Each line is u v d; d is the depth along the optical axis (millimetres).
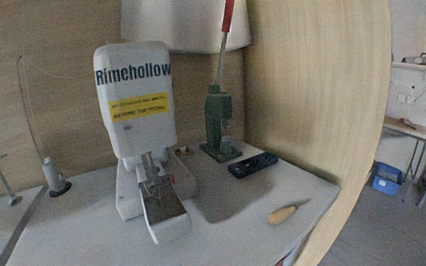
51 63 321
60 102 378
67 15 292
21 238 176
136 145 175
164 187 279
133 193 303
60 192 351
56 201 319
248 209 315
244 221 285
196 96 642
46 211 275
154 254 221
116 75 140
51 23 271
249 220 287
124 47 140
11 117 278
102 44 397
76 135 439
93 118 459
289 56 498
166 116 184
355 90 336
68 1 272
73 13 301
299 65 476
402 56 922
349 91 353
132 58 143
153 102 170
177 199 247
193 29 422
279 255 209
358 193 379
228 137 744
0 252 121
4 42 190
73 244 210
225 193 372
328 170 473
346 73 345
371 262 577
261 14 530
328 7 307
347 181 412
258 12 538
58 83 356
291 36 460
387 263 514
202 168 491
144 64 152
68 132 420
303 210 289
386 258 546
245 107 802
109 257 203
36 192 342
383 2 174
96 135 480
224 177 437
